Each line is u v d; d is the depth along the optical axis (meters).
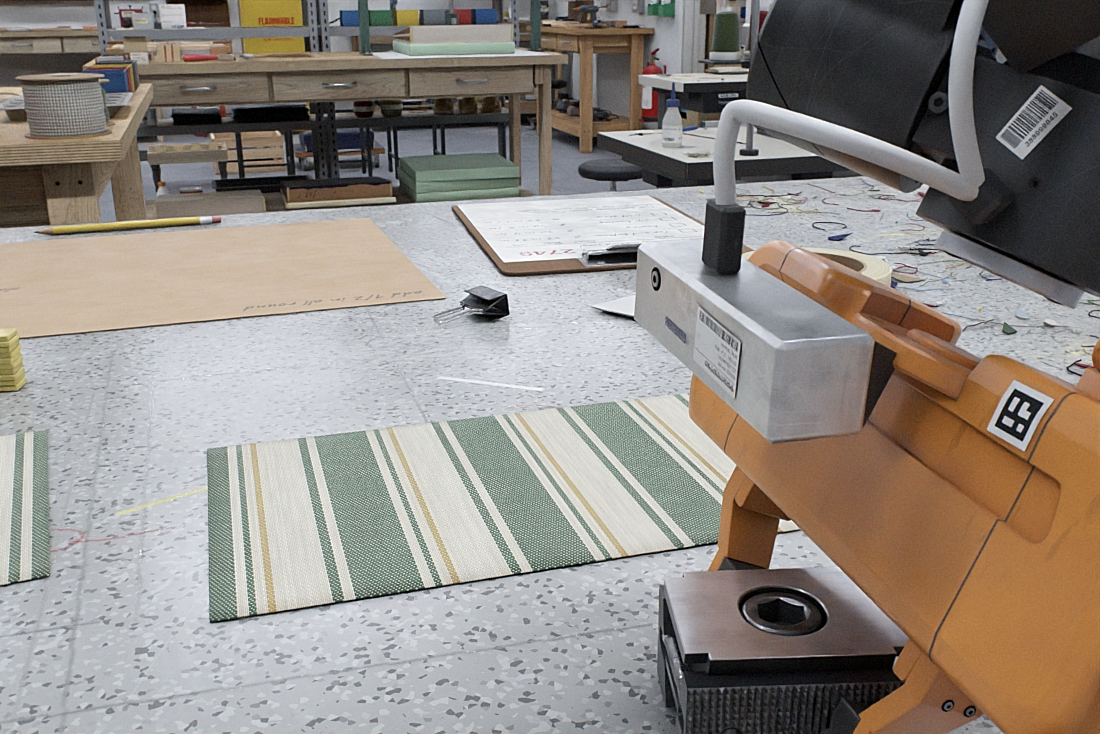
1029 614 0.246
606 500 0.496
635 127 8.213
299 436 0.576
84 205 2.108
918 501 0.287
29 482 0.520
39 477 0.525
